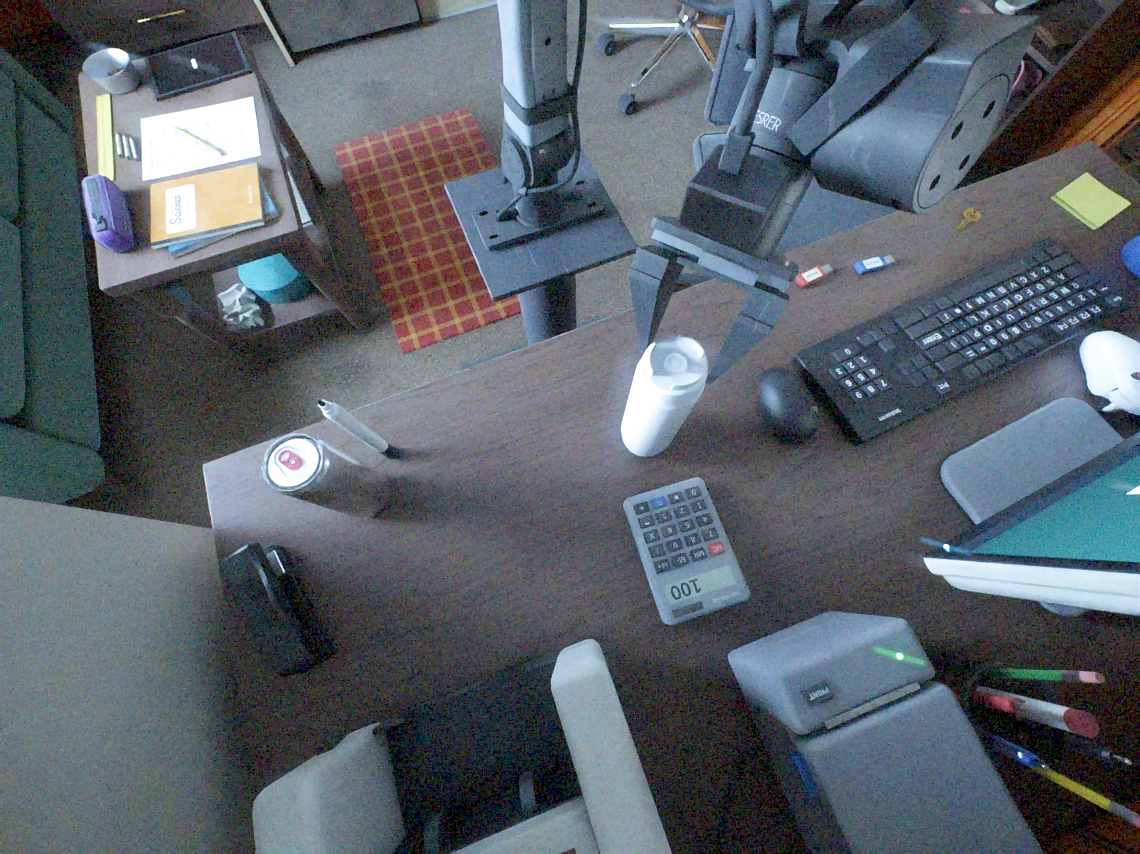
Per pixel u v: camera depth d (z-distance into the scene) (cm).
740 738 44.4
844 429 54.3
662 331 59.2
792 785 39.1
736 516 51.4
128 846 35.3
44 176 133.4
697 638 47.3
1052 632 47.5
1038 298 58.4
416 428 54.9
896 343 56.9
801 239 98.5
